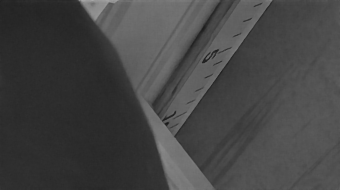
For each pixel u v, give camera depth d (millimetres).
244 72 486
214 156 518
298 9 453
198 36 356
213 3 341
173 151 299
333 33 444
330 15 442
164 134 304
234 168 511
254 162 500
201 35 355
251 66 482
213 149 517
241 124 498
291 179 487
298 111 471
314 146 471
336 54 446
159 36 322
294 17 456
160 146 298
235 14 348
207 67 379
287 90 471
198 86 393
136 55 319
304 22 453
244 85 489
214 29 349
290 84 469
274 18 464
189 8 324
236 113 498
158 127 305
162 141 300
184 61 365
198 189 291
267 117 485
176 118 408
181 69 368
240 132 500
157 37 322
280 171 490
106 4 256
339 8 438
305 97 465
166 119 395
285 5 457
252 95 487
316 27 449
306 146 474
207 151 520
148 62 336
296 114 472
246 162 504
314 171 475
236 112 498
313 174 476
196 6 328
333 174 468
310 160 475
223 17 345
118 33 289
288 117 476
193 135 524
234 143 505
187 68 365
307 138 472
